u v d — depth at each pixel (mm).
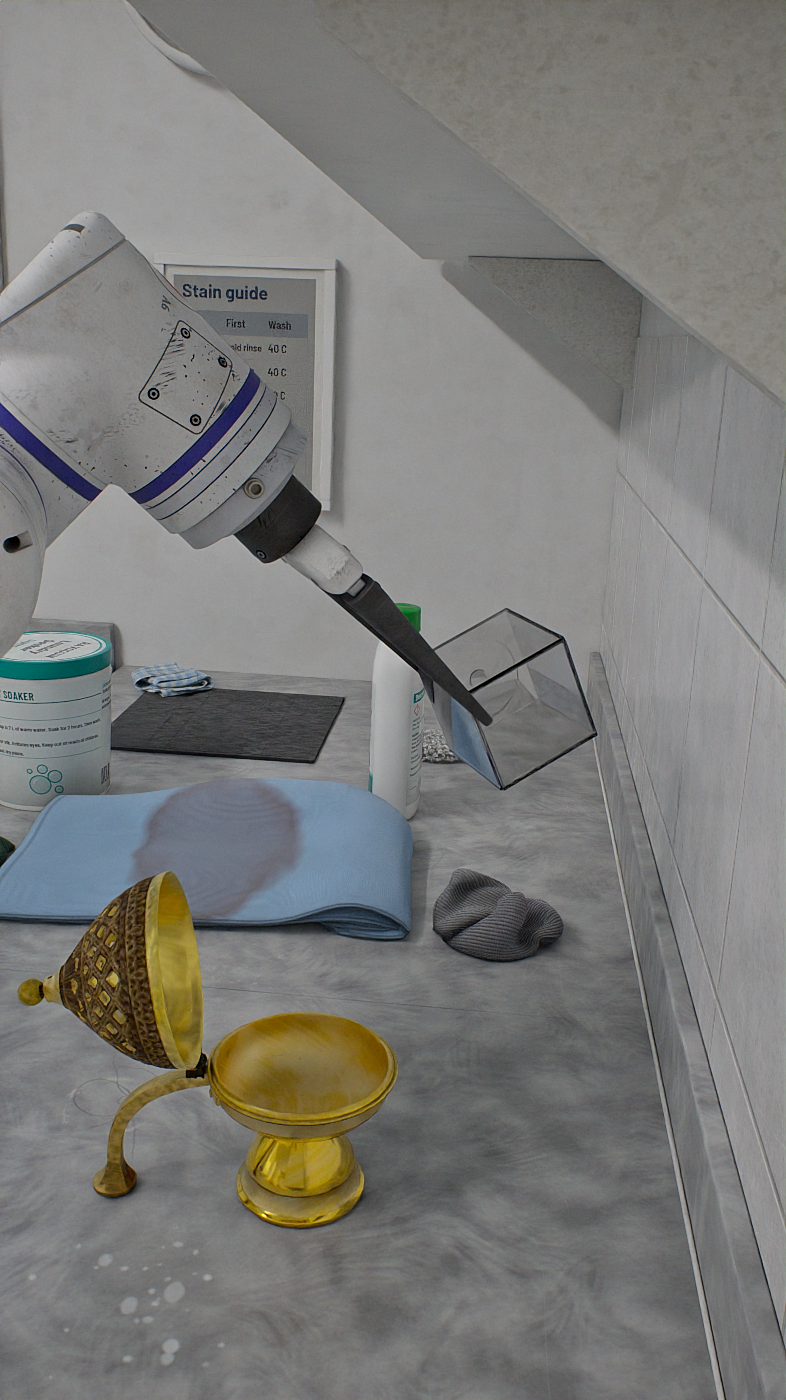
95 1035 797
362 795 1092
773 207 335
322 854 1005
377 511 1579
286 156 1471
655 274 343
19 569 494
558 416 1522
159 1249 614
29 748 1136
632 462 1331
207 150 1479
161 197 1499
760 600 631
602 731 1341
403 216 955
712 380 829
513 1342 565
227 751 1331
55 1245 614
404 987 870
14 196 1517
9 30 1464
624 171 337
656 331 1209
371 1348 559
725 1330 545
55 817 1088
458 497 1563
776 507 608
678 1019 731
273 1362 549
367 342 1521
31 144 1498
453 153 621
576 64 331
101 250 613
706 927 722
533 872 1067
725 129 331
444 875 1054
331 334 1502
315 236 1493
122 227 1514
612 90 331
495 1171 681
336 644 1634
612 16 326
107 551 1631
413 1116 727
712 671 757
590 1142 709
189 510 663
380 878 968
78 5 1449
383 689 1128
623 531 1382
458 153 620
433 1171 679
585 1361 556
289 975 880
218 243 1507
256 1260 609
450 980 882
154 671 1574
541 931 929
